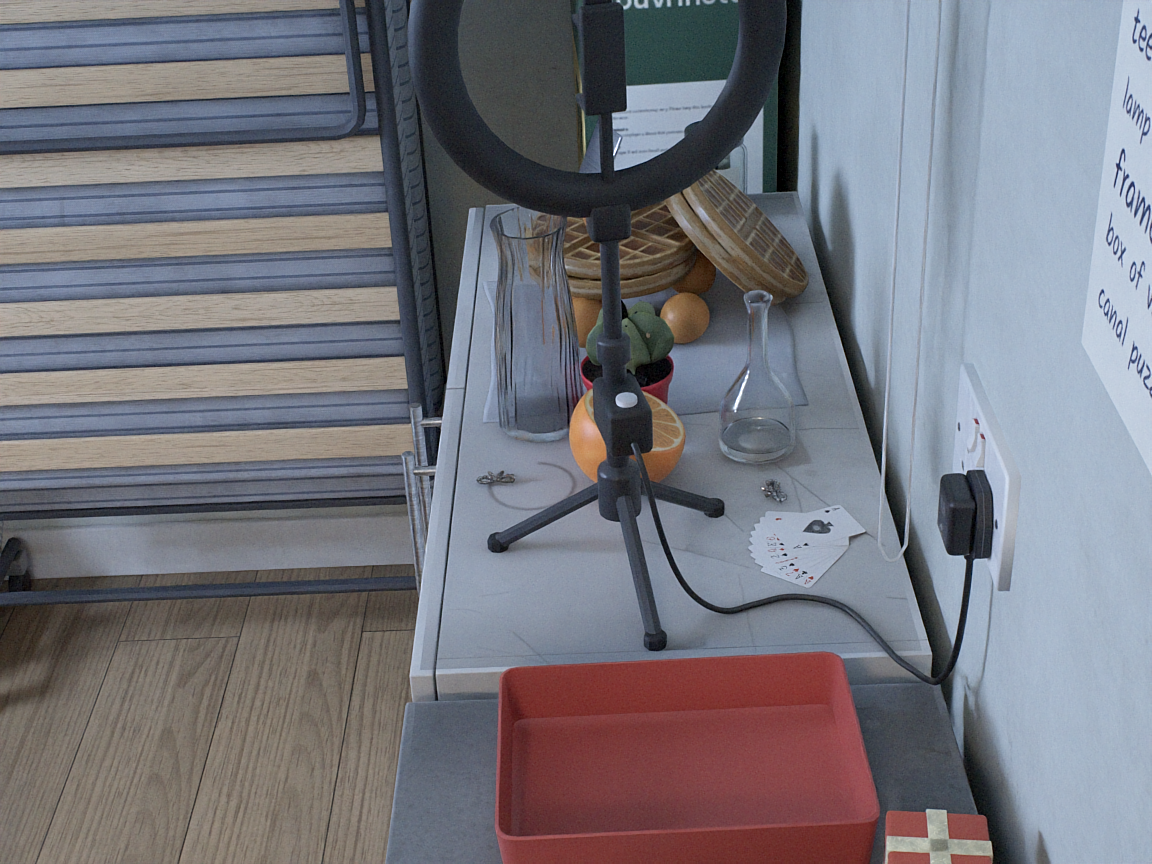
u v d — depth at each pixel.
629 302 1.789
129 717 2.489
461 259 2.527
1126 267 0.809
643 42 2.056
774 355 1.673
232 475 2.334
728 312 1.759
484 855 1.110
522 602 1.345
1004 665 1.110
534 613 1.332
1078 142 0.886
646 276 1.683
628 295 1.681
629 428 1.256
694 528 1.423
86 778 2.380
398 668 2.559
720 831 1.052
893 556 1.376
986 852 1.004
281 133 2.044
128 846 2.261
